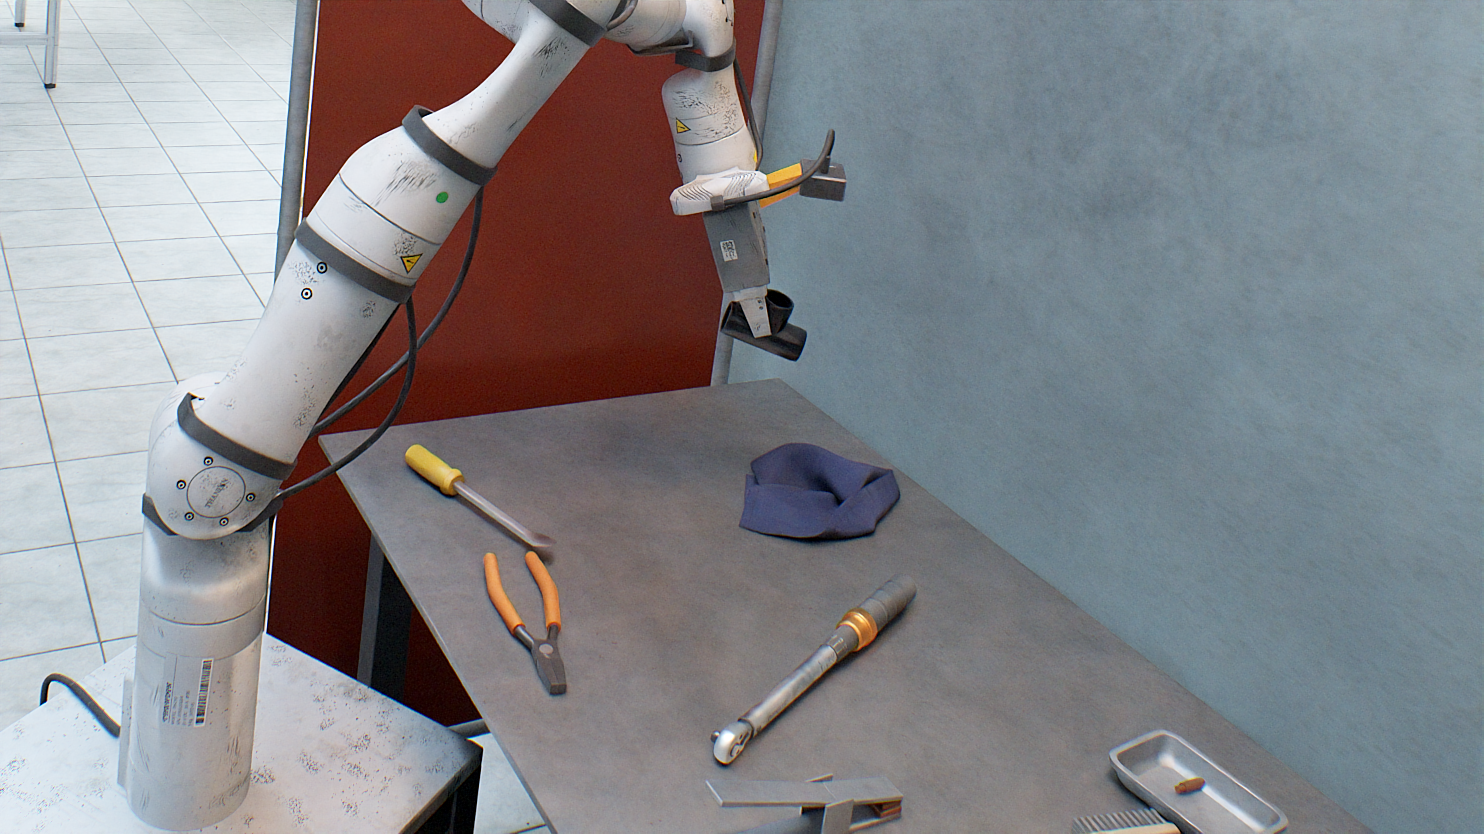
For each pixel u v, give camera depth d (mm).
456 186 970
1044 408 1340
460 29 1473
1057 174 1332
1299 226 1109
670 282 1668
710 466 1455
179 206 4334
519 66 954
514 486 1371
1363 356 1060
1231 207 1163
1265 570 1128
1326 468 1084
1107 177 1279
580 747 1019
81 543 2539
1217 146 1177
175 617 991
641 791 982
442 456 1412
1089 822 985
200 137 5069
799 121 1696
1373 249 1054
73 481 2738
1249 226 1148
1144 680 1175
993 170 1407
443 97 1481
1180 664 1198
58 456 2822
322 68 1413
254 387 958
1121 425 1259
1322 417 1088
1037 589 1294
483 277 1550
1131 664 1196
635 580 1236
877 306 1560
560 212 1577
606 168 1593
